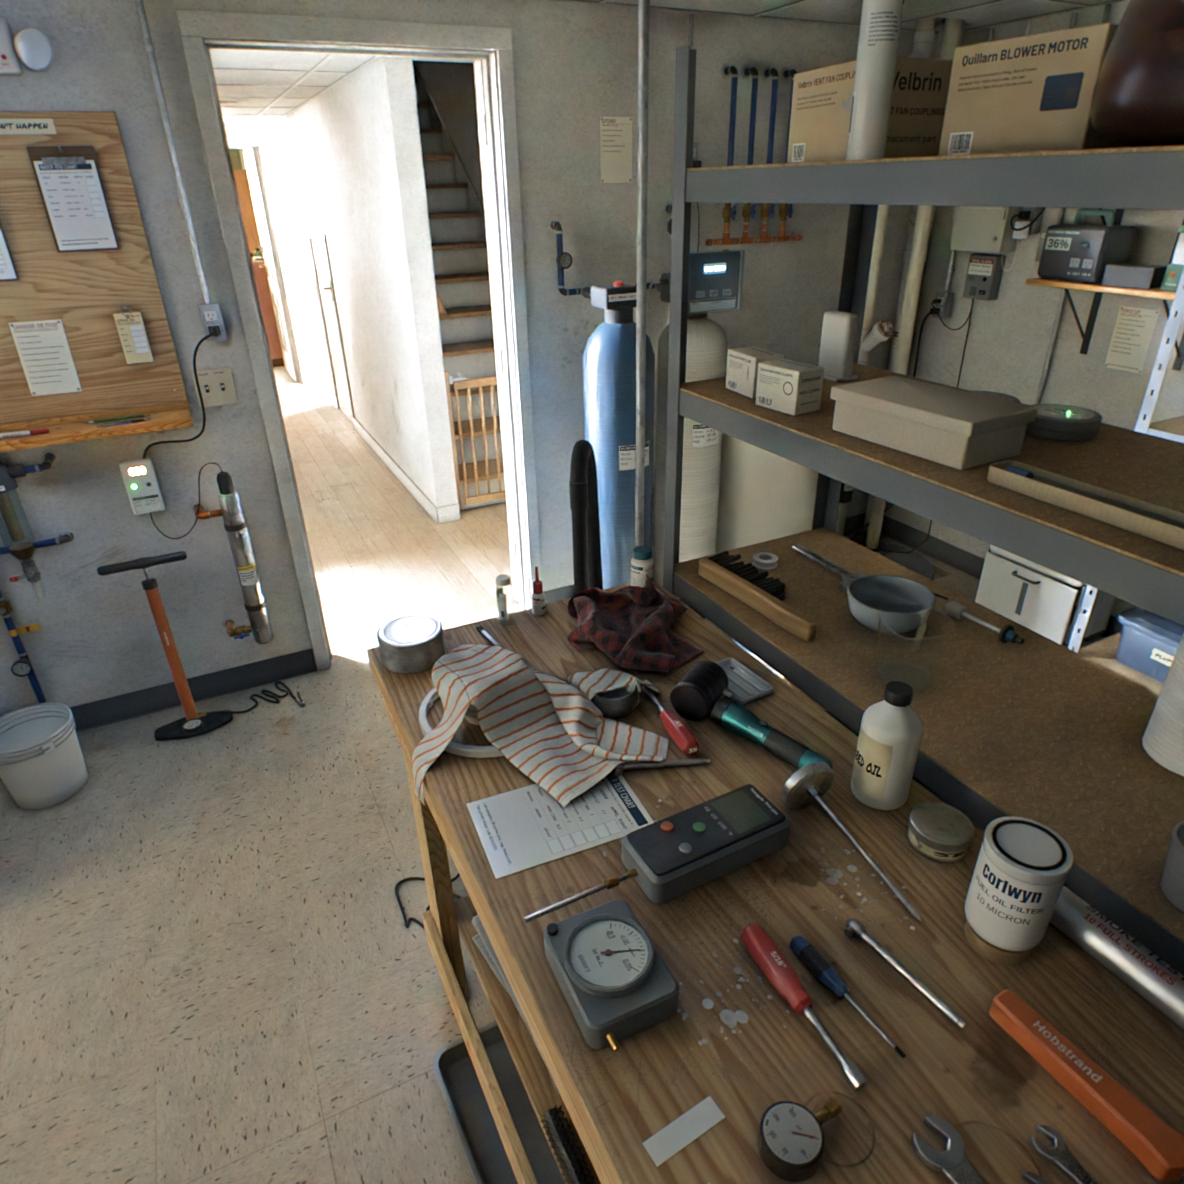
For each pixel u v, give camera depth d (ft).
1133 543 2.606
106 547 8.168
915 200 2.959
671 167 9.250
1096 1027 2.462
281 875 6.880
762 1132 2.141
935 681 4.084
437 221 17.708
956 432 3.240
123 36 6.584
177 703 9.191
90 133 6.712
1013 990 2.585
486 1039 5.423
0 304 6.912
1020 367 10.371
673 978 2.530
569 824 3.307
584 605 4.756
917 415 3.387
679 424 4.969
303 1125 5.013
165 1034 5.577
